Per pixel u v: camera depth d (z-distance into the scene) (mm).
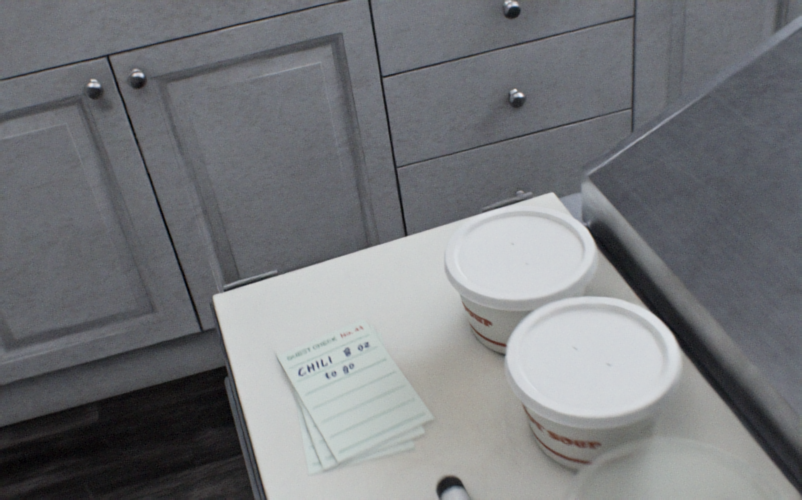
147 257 1775
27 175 1623
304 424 671
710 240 683
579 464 605
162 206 1720
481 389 675
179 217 1742
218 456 1818
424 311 743
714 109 757
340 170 1767
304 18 1581
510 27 1681
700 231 692
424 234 815
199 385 1967
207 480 1778
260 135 1686
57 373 1907
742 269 655
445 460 632
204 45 1566
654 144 766
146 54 1551
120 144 1631
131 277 1797
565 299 637
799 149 693
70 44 1512
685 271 677
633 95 1833
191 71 1591
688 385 653
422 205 1857
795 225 656
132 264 1785
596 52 1753
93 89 1531
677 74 1830
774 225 664
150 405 1942
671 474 601
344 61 1645
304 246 1846
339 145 1740
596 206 781
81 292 1784
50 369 1869
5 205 1646
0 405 1919
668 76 1834
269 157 1716
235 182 1728
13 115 1566
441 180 1834
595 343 608
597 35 1733
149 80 1578
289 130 1694
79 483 1812
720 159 723
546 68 1747
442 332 723
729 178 708
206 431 1869
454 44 1674
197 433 1868
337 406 676
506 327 670
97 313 1820
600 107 1825
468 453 634
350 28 1610
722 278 658
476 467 625
